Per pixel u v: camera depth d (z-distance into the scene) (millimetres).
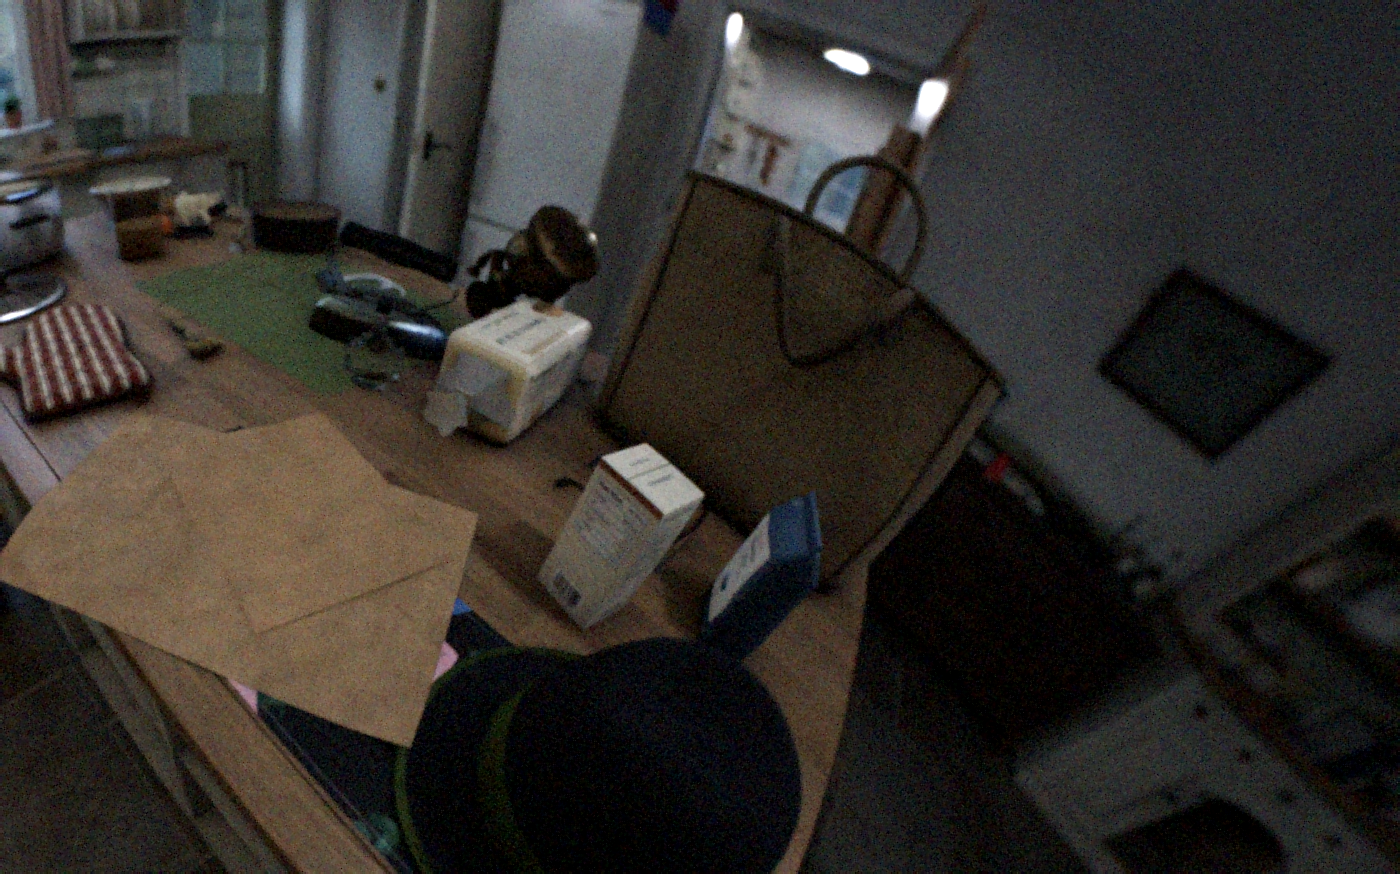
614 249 2039
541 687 303
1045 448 847
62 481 539
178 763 815
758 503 481
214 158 2401
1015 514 873
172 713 388
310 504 517
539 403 579
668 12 1178
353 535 492
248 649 414
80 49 2013
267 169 3447
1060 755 789
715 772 208
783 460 437
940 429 277
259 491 528
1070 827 732
